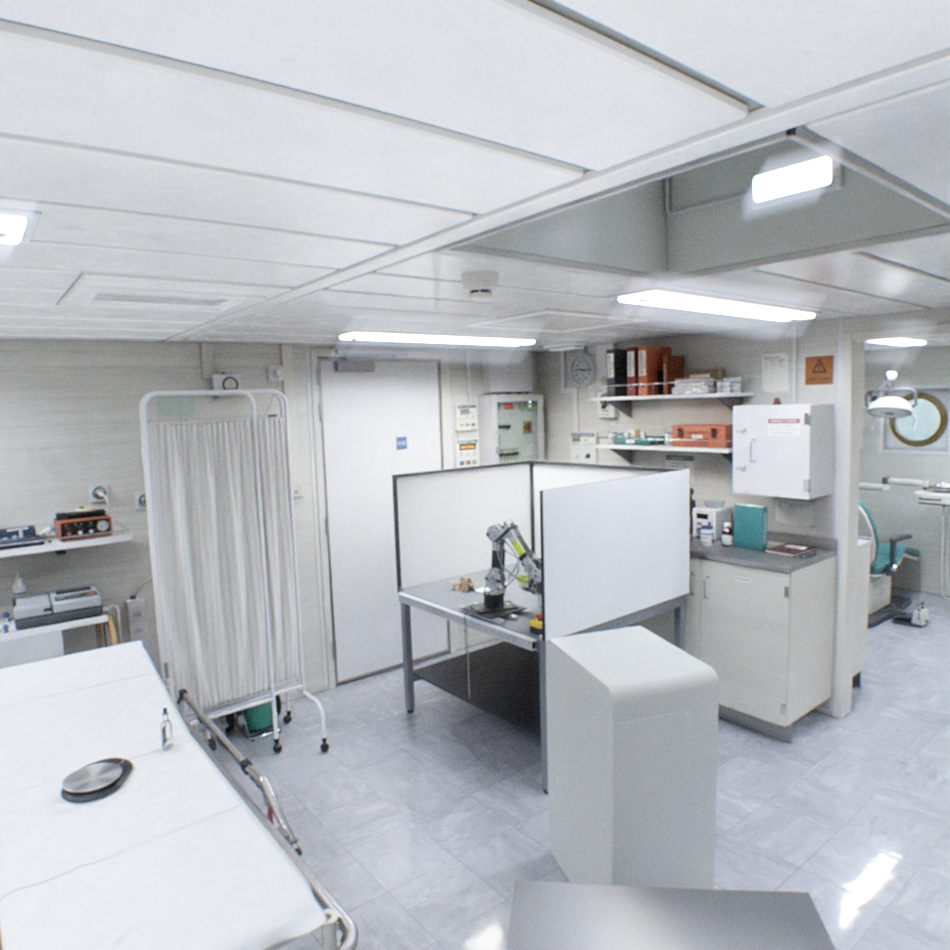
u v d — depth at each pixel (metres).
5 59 0.684
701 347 4.038
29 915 1.372
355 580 4.277
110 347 3.335
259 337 3.472
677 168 1.129
